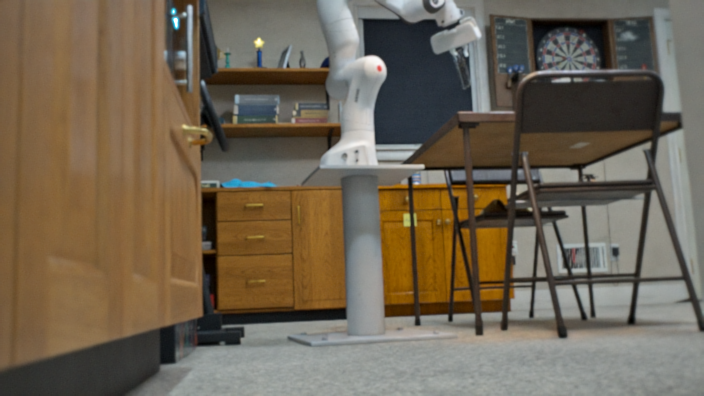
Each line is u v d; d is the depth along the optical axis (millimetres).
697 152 730
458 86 4796
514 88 2416
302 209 4066
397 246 4149
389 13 4781
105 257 593
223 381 1206
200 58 1997
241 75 4381
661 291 4717
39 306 411
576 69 4850
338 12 2283
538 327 2451
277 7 4685
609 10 4993
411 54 4787
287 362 1514
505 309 2313
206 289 2398
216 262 3983
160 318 882
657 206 4820
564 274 4665
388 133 4685
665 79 4952
